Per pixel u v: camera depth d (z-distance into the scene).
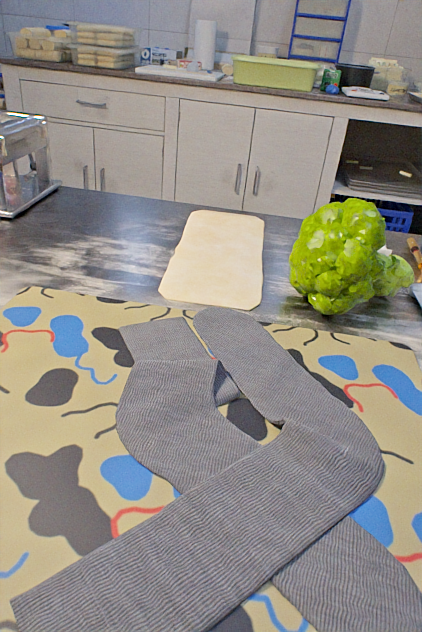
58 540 0.298
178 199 2.185
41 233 0.715
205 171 2.098
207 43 2.307
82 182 2.213
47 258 0.645
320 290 0.540
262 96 1.901
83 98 2.012
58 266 0.628
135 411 0.393
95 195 0.889
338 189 2.096
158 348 0.477
